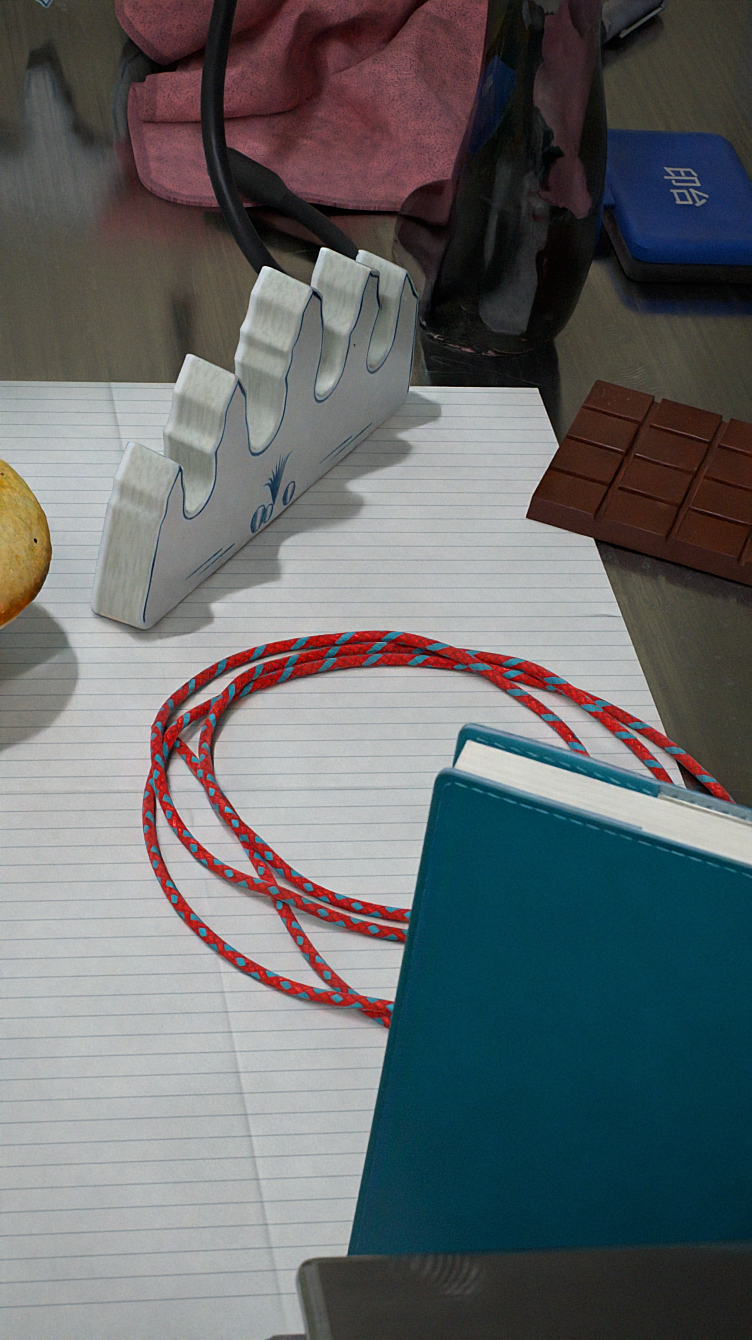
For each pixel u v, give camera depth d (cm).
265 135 121.4
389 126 120.9
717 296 116.7
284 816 90.6
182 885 87.7
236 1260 77.4
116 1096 81.1
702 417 108.4
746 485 105.5
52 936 85.5
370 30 124.4
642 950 67.9
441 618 99.0
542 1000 69.6
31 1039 82.4
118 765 91.4
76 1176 78.8
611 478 104.7
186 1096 81.5
